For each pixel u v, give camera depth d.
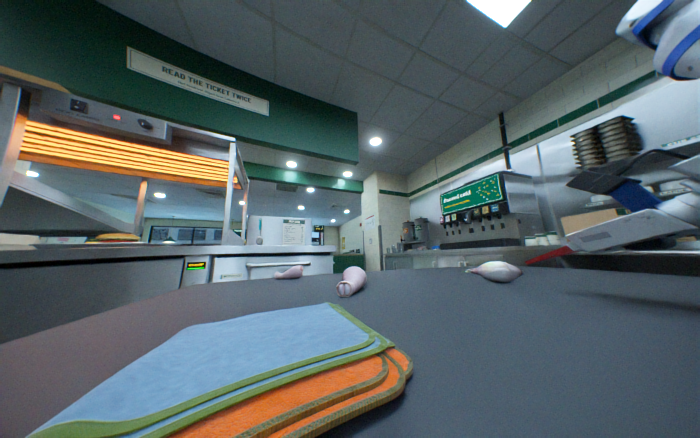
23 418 0.124
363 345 0.126
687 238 1.300
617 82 1.902
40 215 1.011
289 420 0.079
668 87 1.733
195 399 0.090
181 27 1.648
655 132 1.732
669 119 1.704
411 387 0.106
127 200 5.514
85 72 1.486
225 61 1.838
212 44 1.725
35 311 0.709
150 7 1.574
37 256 0.715
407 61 1.841
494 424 0.089
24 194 0.870
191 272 0.841
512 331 0.185
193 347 0.138
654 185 1.687
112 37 1.582
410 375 0.112
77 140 1.040
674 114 1.695
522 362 0.136
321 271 1.060
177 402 0.090
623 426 0.099
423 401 0.097
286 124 1.979
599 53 2.013
